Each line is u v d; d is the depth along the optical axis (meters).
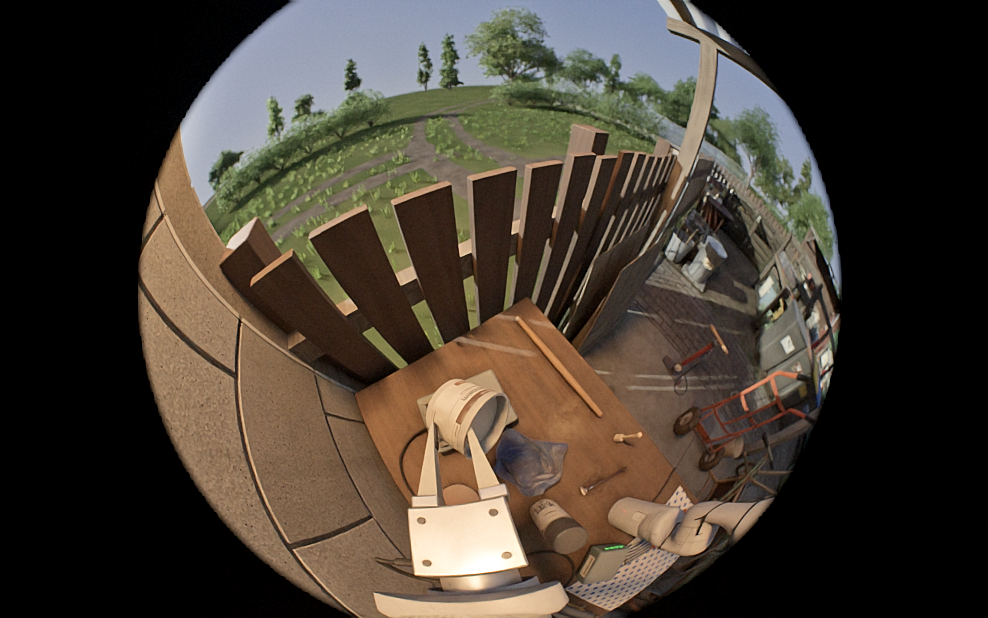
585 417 0.465
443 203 0.337
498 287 0.631
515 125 5.659
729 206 2.431
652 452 0.376
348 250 0.287
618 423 0.445
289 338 0.345
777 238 1.572
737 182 2.313
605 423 0.450
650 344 1.479
